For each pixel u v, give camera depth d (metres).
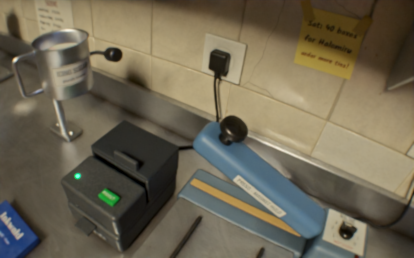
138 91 0.635
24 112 0.646
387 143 0.419
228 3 0.435
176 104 0.598
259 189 0.359
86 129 0.625
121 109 0.701
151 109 0.646
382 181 0.461
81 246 0.400
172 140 0.630
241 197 0.455
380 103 0.392
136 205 0.378
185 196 0.445
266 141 0.532
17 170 0.497
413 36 0.283
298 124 0.496
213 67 0.483
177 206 0.425
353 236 0.357
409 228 0.450
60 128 0.589
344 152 0.475
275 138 0.541
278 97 0.488
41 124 0.618
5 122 0.606
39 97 0.706
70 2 0.616
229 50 0.475
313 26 0.384
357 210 0.499
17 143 0.557
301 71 0.438
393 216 0.459
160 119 0.649
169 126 0.646
